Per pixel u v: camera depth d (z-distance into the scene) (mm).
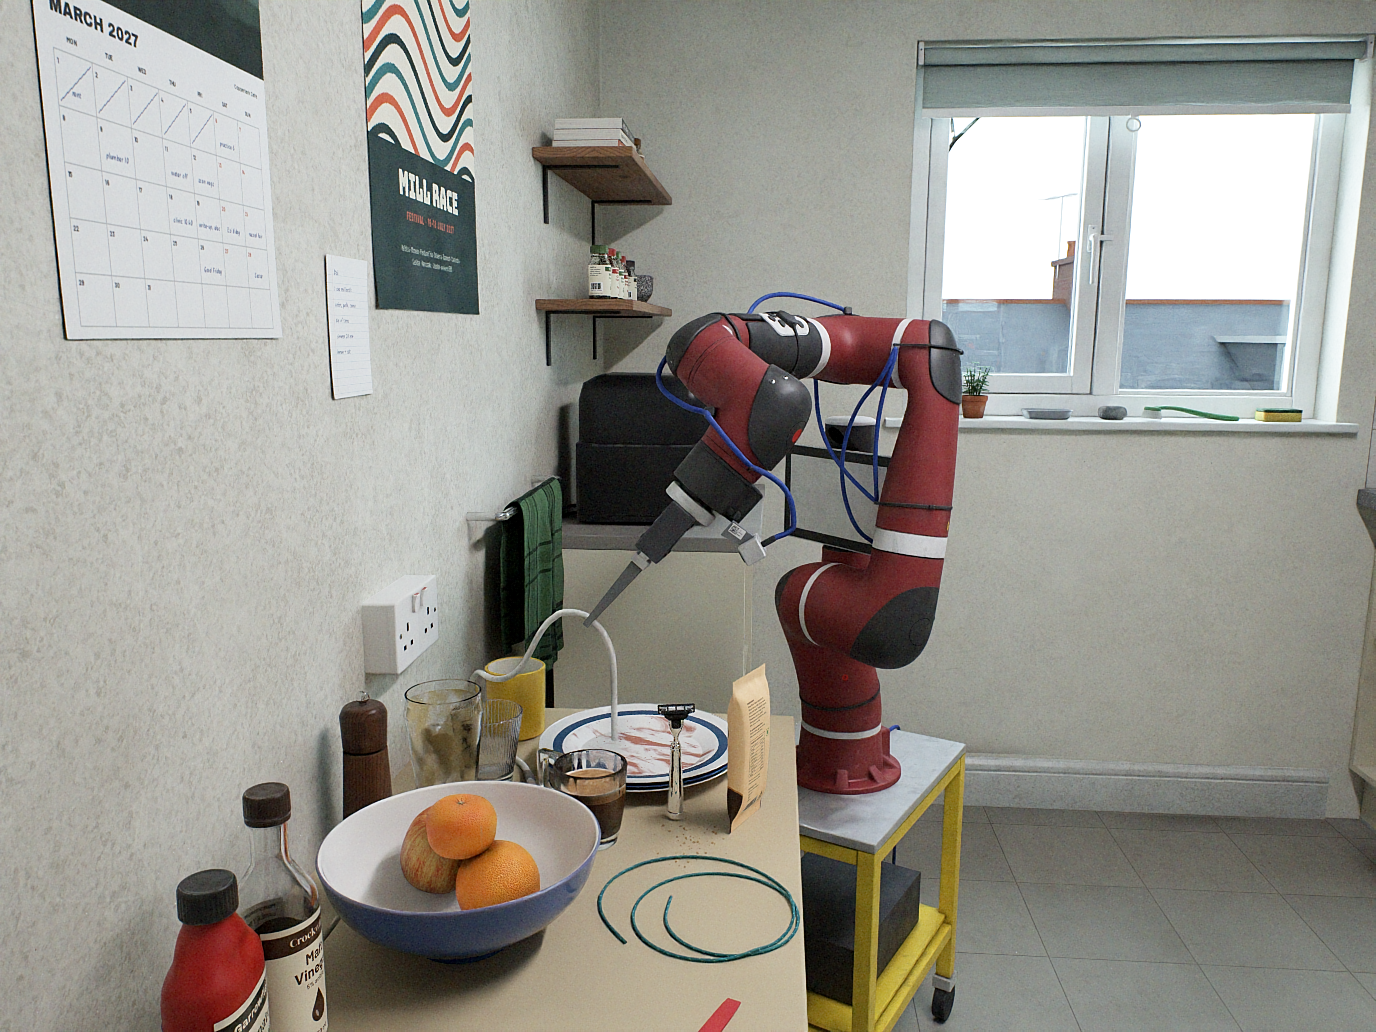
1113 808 2867
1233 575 2747
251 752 934
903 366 1492
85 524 703
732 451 1190
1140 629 2790
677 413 2109
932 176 2752
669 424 2114
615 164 2020
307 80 1019
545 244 2073
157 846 793
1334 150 2652
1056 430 2717
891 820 1609
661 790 1257
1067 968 2154
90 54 696
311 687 1054
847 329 1534
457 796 940
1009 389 2831
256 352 930
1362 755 2776
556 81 2146
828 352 1494
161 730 795
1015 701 2851
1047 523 2761
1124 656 2806
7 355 629
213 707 869
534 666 1453
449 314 1475
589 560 2071
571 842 999
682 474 1209
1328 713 2790
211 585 862
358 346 1149
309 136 1026
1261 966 2165
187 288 815
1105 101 2616
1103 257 2741
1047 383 2821
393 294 1252
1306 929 2301
